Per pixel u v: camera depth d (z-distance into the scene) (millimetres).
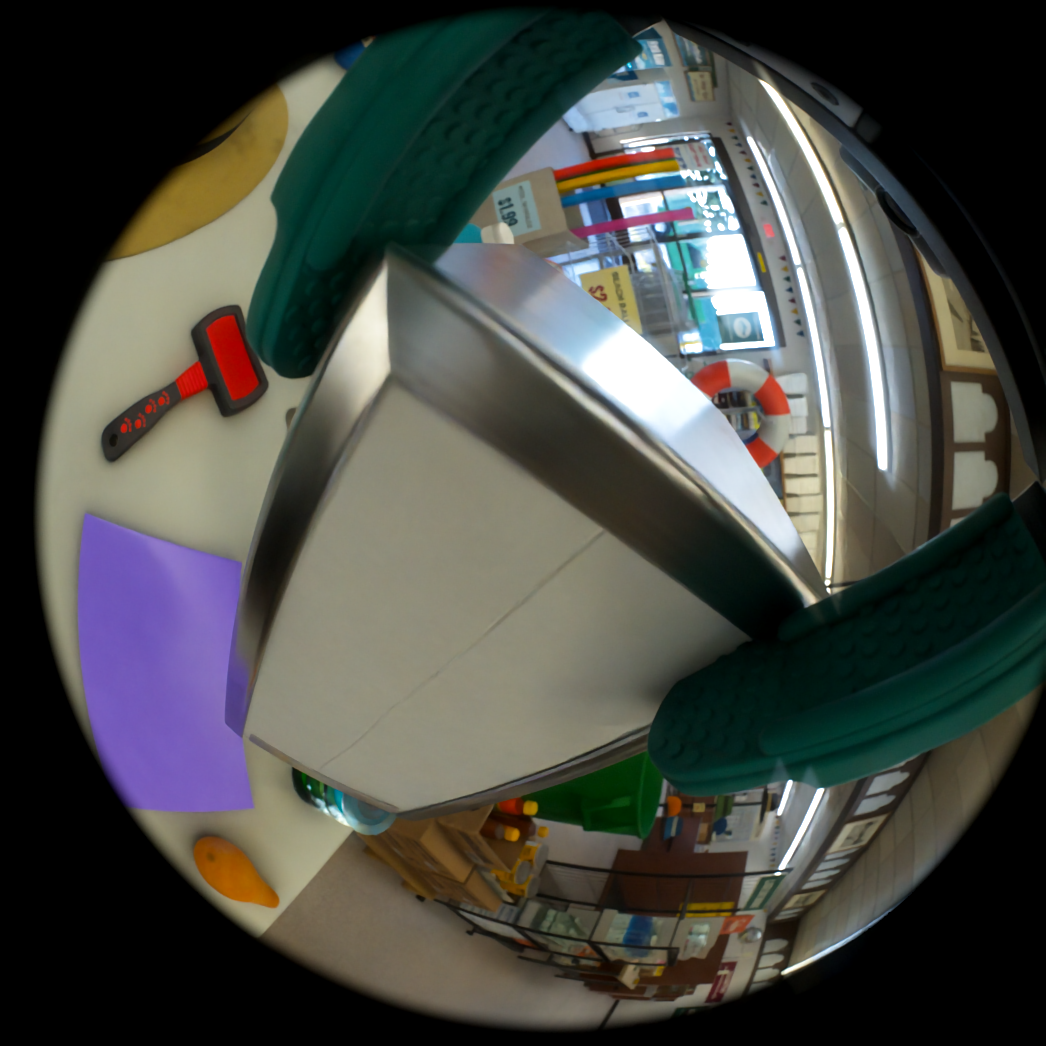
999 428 1797
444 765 113
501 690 85
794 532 94
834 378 4892
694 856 3555
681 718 70
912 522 2868
